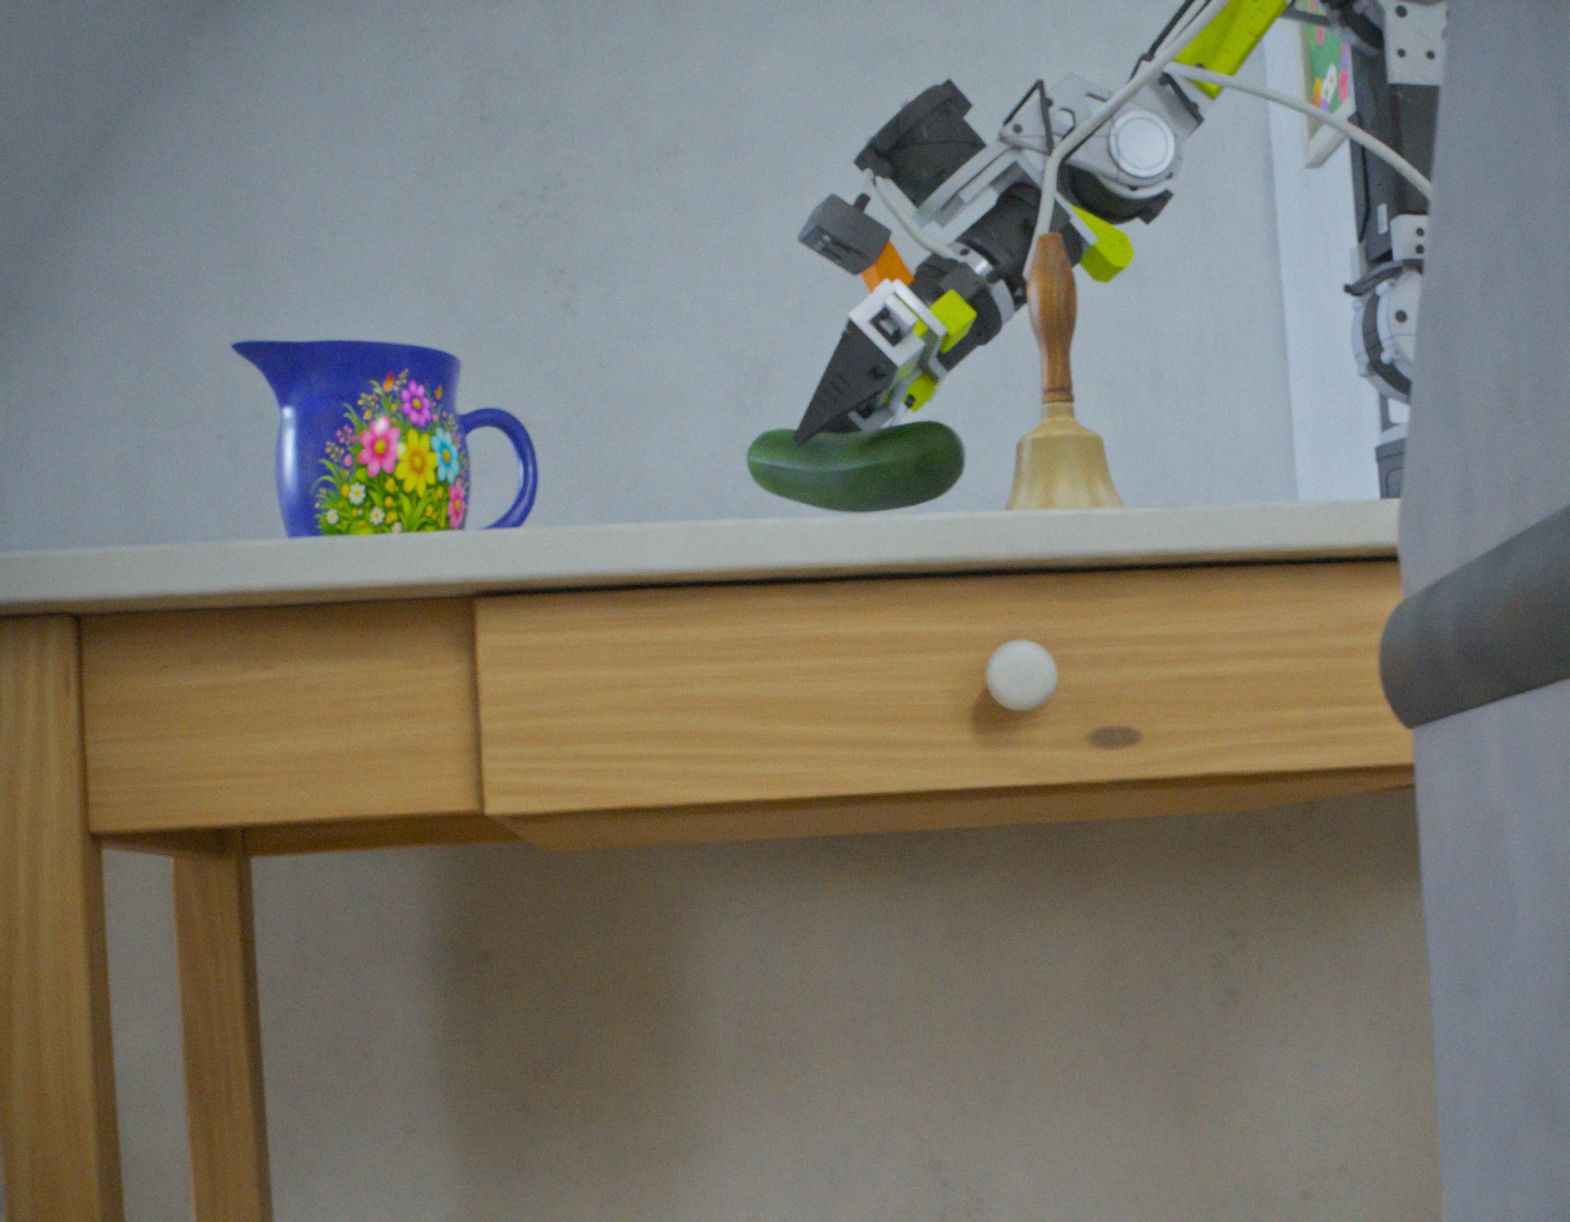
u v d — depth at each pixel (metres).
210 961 1.427
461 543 1.013
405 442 1.145
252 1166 1.426
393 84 2.642
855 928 1.609
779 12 2.736
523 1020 1.561
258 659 1.033
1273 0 1.389
